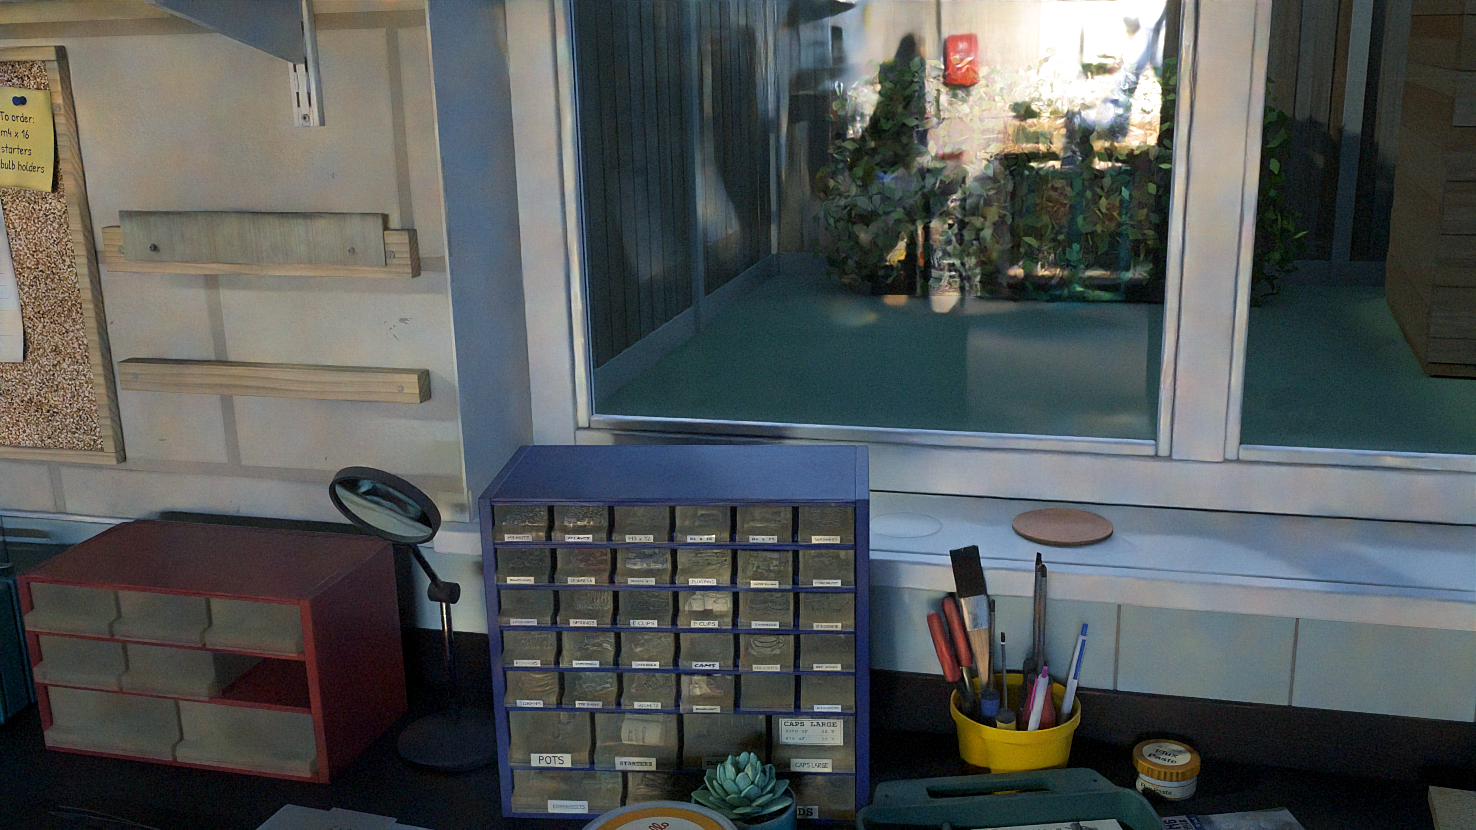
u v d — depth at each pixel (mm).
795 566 1170
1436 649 1200
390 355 1391
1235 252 1324
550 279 1508
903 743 1319
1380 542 1299
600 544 1136
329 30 1317
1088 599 1248
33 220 1440
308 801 1244
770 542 1111
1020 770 1197
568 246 1502
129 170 1410
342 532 1459
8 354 1482
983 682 1263
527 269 1512
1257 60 1283
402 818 1213
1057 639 1284
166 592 1260
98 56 1385
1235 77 1284
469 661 1445
